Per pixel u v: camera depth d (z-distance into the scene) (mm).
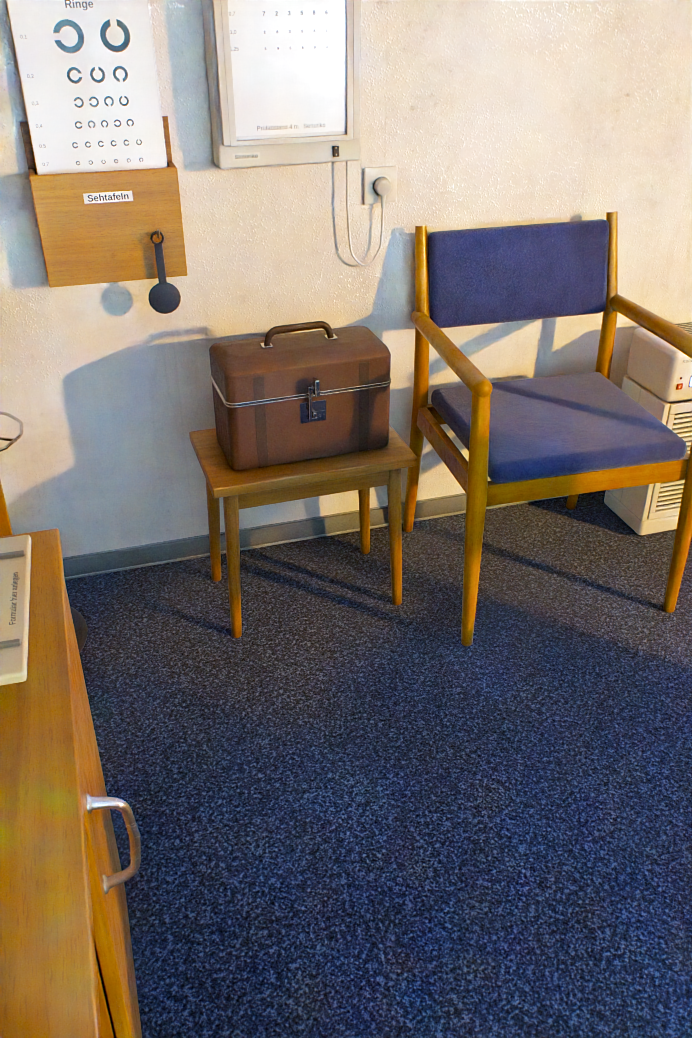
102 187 1953
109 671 2166
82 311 2147
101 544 2470
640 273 2537
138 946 1576
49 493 2352
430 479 2680
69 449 2308
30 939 704
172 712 2050
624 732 1996
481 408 1930
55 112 1900
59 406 2245
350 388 2064
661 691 2105
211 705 2068
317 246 2232
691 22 2228
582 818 1801
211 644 2248
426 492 2700
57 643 998
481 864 1712
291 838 1762
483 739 1978
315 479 2091
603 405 2270
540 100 2214
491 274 2283
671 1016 1475
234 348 2040
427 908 1635
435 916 1621
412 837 1763
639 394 2512
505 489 2062
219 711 2052
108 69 1894
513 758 1932
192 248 2148
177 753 1947
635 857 1726
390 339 2415
